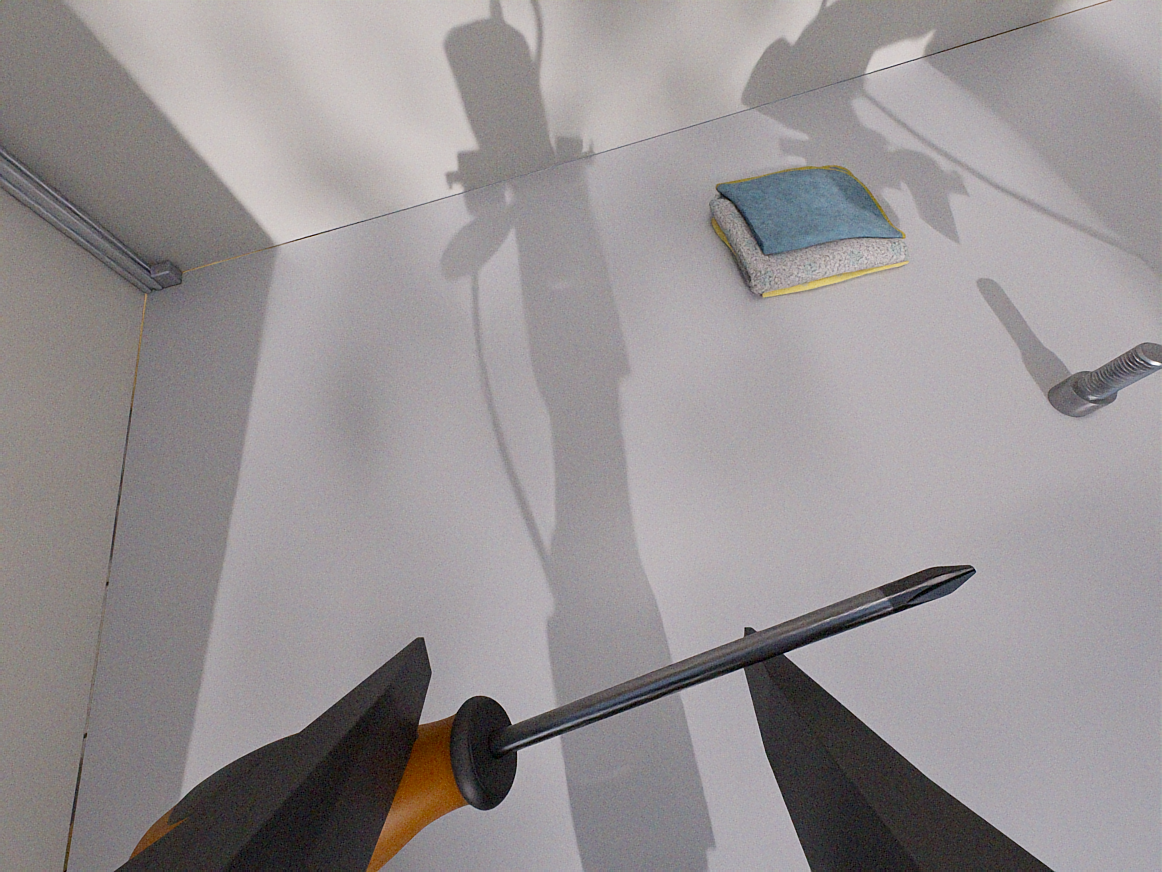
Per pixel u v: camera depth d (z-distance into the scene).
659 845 0.277
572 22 0.431
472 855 0.282
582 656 0.323
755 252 0.431
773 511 0.354
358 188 0.500
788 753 0.077
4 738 0.289
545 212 0.514
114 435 0.421
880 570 0.330
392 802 0.086
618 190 0.519
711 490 0.365
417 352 0.447
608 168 0.536
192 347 0.473
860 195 0.464
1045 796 0.272
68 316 0.416
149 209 0.459
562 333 0.442
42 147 0.396
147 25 0.353
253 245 0.519
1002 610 0.314
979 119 0.517
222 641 0.348
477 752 0.088
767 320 0.428
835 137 0.525
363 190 0.503
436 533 0.369
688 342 0.426
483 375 0.429
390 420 0.417
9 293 0.374
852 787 0.060
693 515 0.358
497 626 0.336
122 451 0.424
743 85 0.532
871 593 0.079
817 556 0.338
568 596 0.340
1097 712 0.287
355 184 0.496
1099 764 0.277
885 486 0.355
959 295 0.422
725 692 0.307
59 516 0.357
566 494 0.374
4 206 0.393
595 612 0.334
